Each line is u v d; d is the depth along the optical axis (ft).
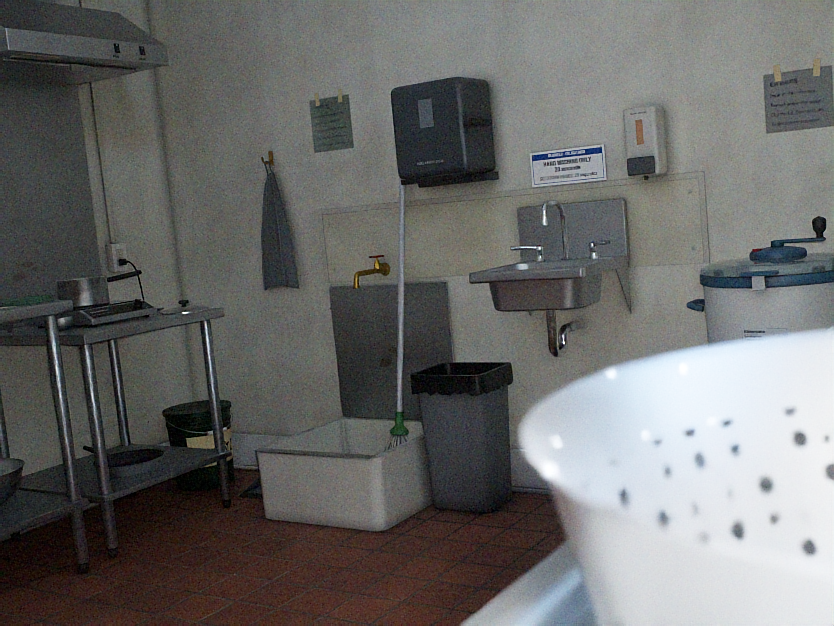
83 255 13.342
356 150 12.802
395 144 11.640
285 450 11.749
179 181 14.559
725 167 10.344
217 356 14.647
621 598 0.688
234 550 10.976
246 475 14.213
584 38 10.962
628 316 11.143
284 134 13.394
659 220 10.792
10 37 10.576
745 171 10.241
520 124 11.519
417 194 12.402
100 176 13.651
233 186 14.012
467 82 11.173
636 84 10.723
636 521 0.599
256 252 13.956
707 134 10.395
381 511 11.105
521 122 11.508
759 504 1.164
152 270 14.398
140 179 14.248
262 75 13.453
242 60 13.602
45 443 12.813
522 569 9.597
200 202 14.394
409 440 11.710
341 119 12.854
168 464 12.202
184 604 9.530
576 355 11.552
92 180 13.536
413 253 12.549
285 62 13.214
